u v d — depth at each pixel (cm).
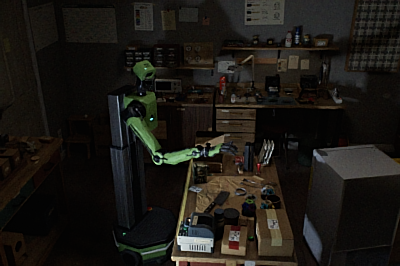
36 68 395.1
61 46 455.5
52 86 435.8
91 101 480.9
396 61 426.8
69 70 466.8
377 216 270.6
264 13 422.6
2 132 339.7
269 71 448.2
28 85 384.7
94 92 475.8
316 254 302.0
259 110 468.5
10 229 306.6
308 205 309.9
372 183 258.0
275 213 201.3
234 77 454.4
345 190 256.8
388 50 422.5
